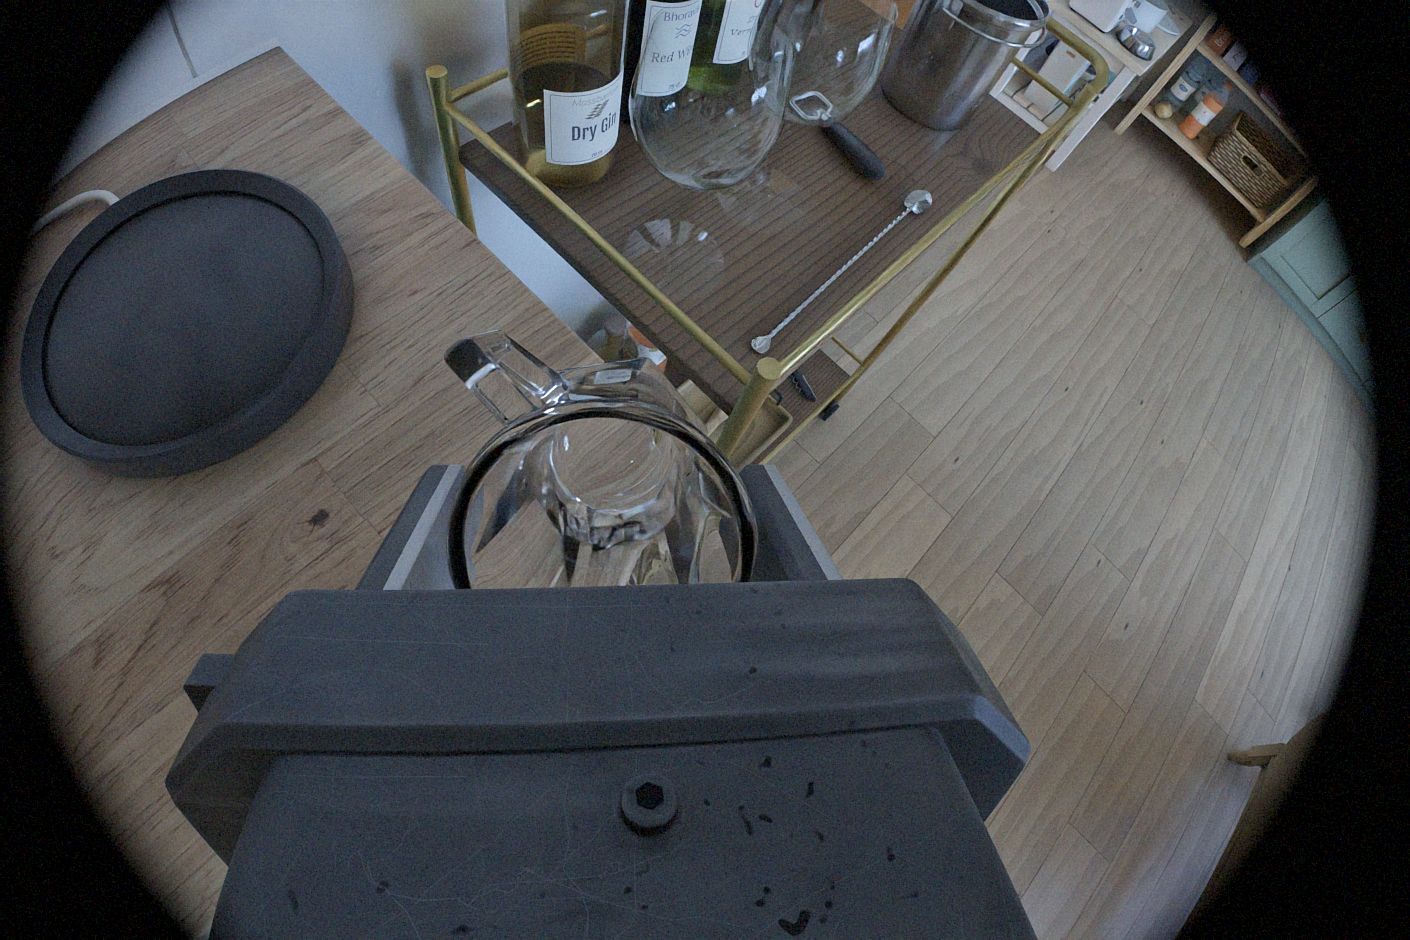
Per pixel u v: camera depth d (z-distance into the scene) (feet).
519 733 0.212
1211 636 4.446
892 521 4.355
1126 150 6.860
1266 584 4.744
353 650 0.233
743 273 1.729
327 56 1.391
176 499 0.846
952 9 1.734
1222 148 6.186
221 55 1.157
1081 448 4.909
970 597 4.230
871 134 2.071
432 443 0.949
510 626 0.252
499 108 1.962
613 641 0.249
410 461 0.933
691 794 0.203
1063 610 4.312
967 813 0.201
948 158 2.097
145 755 0.710
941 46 1.872
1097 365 5.309
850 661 0.249
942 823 0.197
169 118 1.115
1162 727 4.084
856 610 0.275
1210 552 4.754
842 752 0.221
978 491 4.573
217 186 1.002
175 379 0.862
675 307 1.429
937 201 1.993
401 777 0.198
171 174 1.062
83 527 0.802
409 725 0.208
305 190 1.094
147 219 0.958
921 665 0.249
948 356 5.025
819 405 4.008
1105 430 5.033
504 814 0.191
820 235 1.836
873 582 0.292
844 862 0.185
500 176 1.723
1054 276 5.656
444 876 0.172
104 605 0.769
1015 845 3.620
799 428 3.710
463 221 1.993
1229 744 4.112
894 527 4.340
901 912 0.171
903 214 1.908
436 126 1.650
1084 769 3.879
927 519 4.409
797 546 0.379
